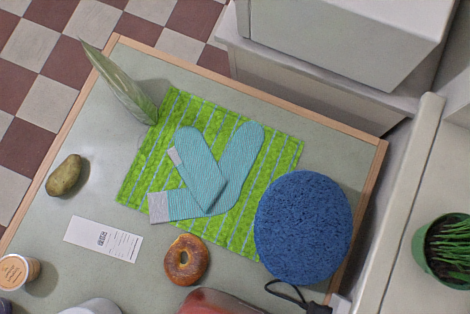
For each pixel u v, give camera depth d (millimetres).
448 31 950
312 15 734
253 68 1056
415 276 713
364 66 831
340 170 1008
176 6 1944
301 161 1013
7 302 923
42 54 1890
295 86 1054
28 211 989
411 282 711
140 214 986
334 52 827
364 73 859
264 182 998
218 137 1024
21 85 1856
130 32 1914
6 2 1953
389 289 708
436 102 786
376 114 1009
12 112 1827
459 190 747
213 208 980
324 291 943
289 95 1133
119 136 1030
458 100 731
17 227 980
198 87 1059
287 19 782
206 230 972
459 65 800
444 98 789
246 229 972
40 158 1778
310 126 1034
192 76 1066
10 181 1756
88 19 1930
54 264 960
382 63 791
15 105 1834
